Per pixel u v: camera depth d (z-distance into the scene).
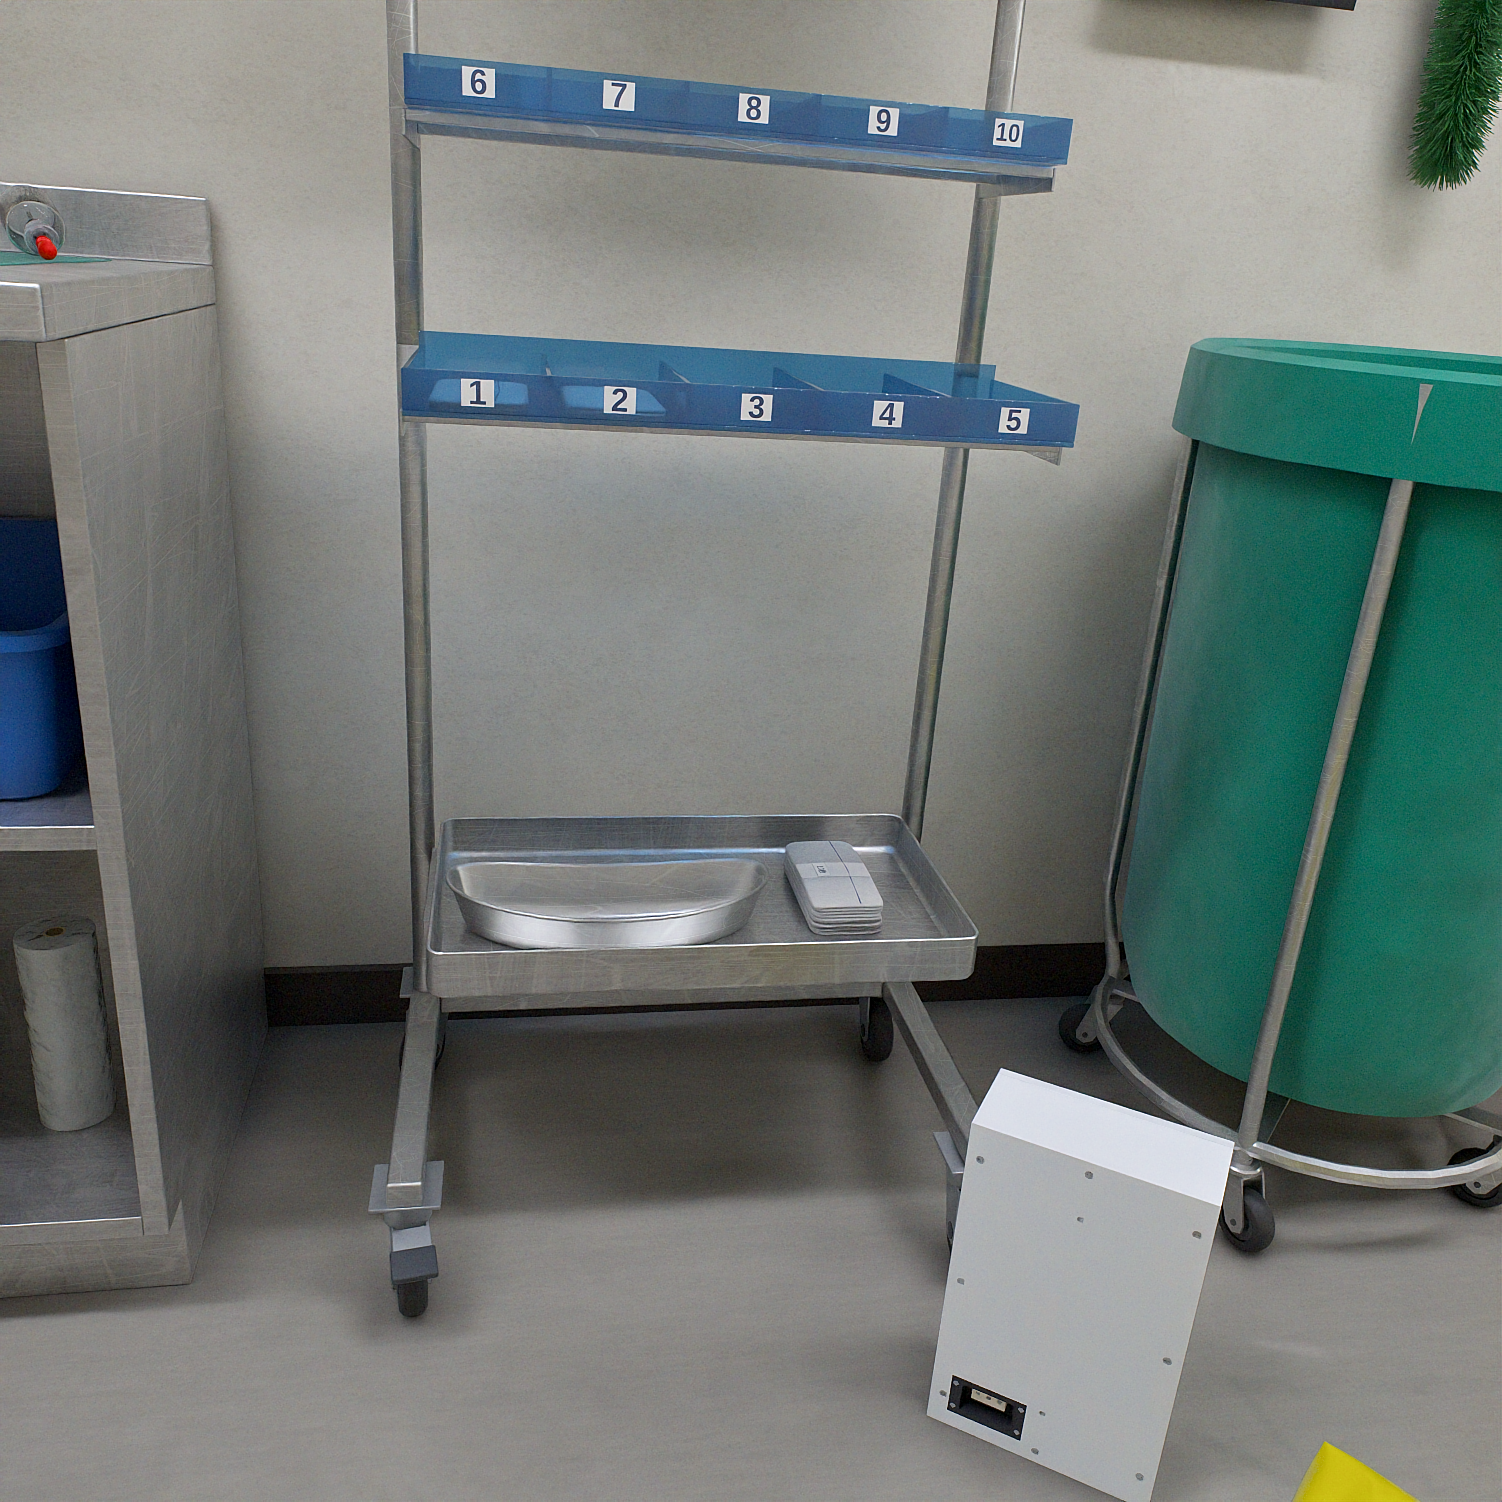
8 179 1.183
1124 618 1.543
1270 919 1.213
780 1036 1.589
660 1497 0.992
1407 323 1.472
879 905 1.214
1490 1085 1.263
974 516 1.464
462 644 1.413
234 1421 1.028
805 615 1.471
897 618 1.492
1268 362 1.092
